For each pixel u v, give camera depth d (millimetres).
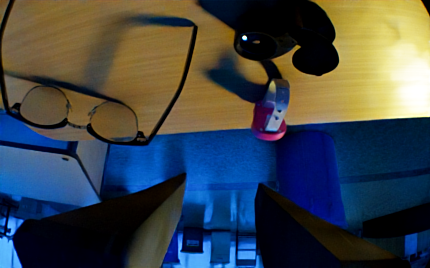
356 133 2203
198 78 269
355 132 2189
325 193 1994
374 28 190
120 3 193
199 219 5748
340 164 2814
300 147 2168
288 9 182
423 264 8324
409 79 235
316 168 2077
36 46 233
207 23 208
